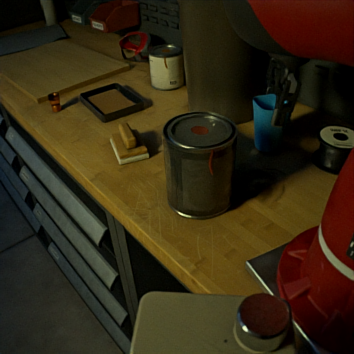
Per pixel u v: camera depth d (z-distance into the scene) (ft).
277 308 0.785
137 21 4.009
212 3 2.007
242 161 2.294
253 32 1.236
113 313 3.203
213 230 1.846
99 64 3.617
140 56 3.583
